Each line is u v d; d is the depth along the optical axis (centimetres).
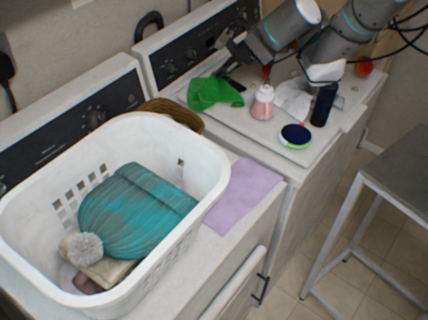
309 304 190.1
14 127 105.6
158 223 91.0
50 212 91.0
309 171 122.3
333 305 190.3
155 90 139.4
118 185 97.6
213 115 133.7
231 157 124.4
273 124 131.3
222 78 134.4
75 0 115.0
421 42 203.1
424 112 222.9
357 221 222.4
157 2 142.6
